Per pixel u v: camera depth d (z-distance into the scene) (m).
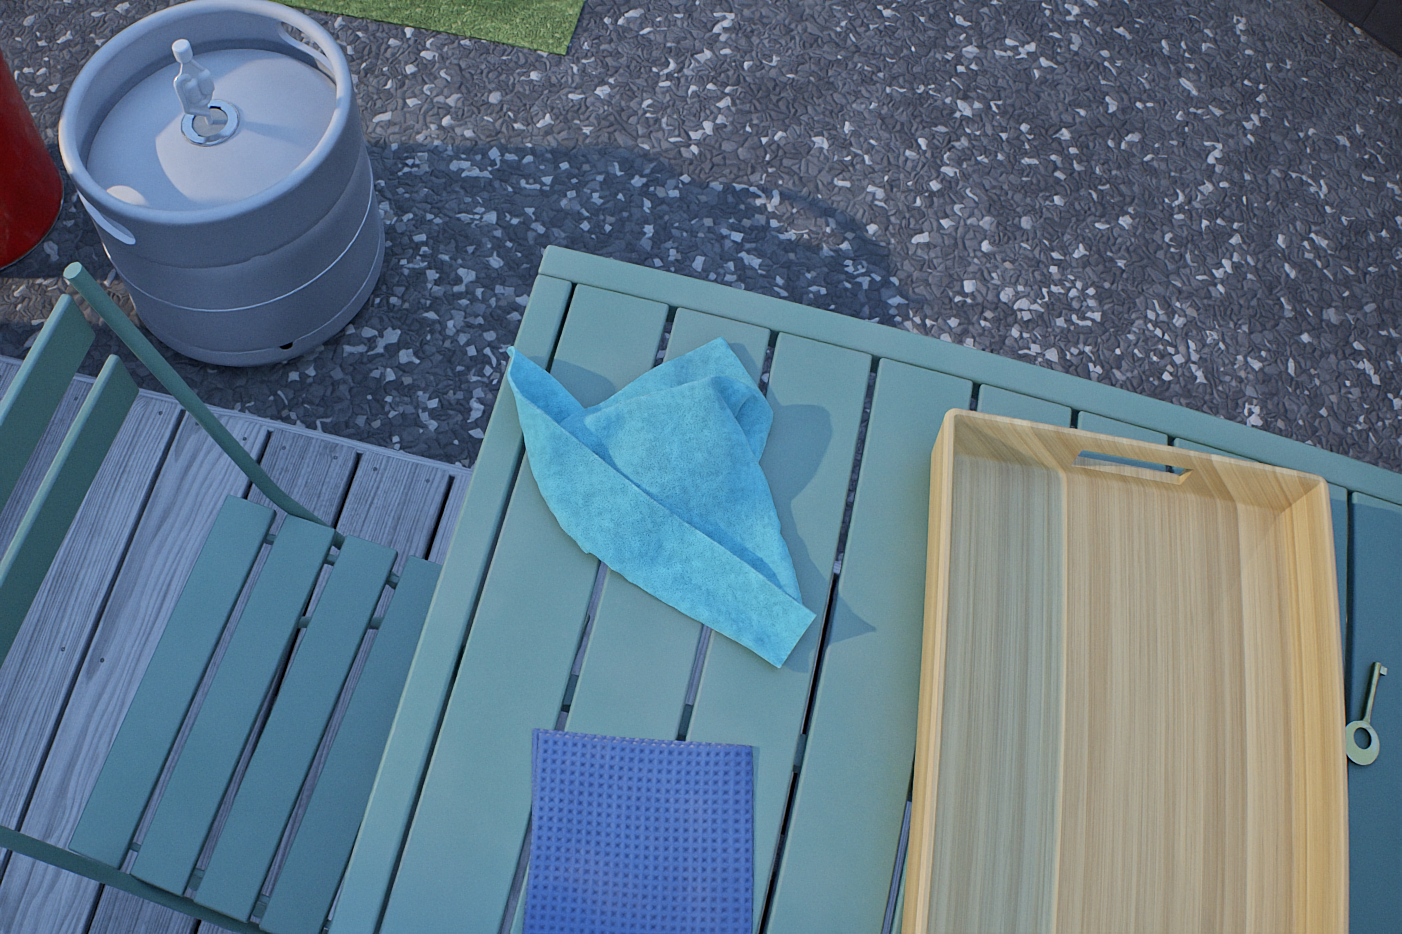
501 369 1.756
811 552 0.864
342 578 1.160
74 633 1.613
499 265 1.822
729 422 0.860
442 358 1.765
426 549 1.668
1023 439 0.850
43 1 2.045
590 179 1.879
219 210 1.409
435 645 0.840
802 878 0.783
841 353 0.922
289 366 1.762
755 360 0.920
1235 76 1.981
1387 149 1.932
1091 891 0.770
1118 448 0.838
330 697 1.118
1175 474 0.865
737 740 0.816
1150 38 2.007
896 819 0.796
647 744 0.812
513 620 0.847
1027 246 1.836
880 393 0.910
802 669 0.833
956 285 1.809
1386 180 1.905
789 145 1.904
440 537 1.660
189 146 1.502
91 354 1.774
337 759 1.098
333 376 1.755
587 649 0.840
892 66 1.968
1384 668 0.823
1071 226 1.852
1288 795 0.789
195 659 1.132
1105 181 1.886
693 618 0.847
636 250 1.831
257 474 1.123
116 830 1.074
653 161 1.892
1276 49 2.010
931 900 0.770
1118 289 1.809
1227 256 1.836
